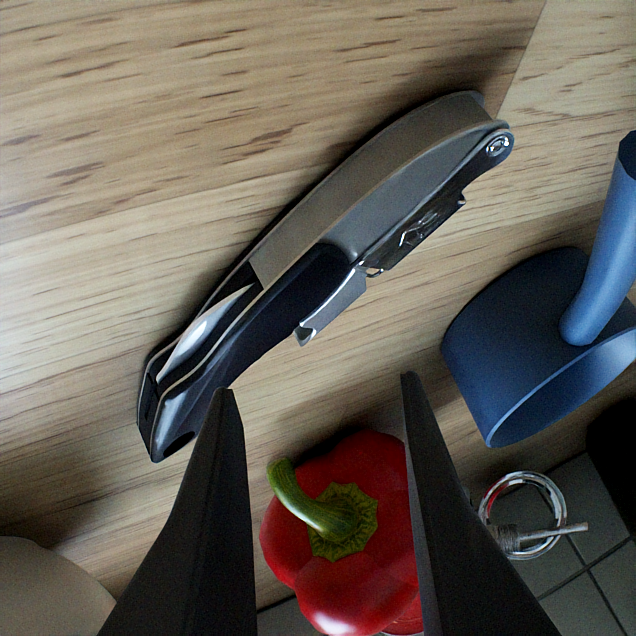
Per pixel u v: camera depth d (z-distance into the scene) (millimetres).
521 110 158
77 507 222
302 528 259
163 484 239
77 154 110
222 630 104
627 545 631
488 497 492
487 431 231
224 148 126
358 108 133
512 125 162
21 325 137
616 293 172
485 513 489
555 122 169
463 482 492
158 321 160
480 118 136
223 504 111
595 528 638
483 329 227
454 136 133
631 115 184
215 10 100
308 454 282
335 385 237
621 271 162
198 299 160
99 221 125
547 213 208
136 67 102
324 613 237
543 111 163
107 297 144
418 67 131
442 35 127
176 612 91
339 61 121
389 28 120
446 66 135
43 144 105
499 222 198
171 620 90
